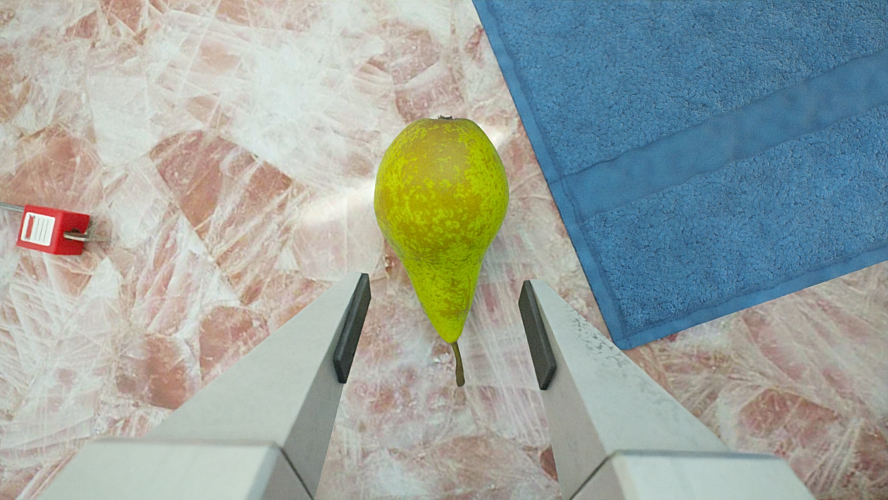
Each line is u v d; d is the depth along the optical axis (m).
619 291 0.145
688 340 0.144
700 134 0.145
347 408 0.161
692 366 0.143
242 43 0.180
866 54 0.138
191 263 0.176
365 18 0.172
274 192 0.173
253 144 0.176
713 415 0.141
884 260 0.133
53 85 0.194
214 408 0.055
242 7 0.181
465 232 0.109
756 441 0.139
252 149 0.176
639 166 0.147
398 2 0.170
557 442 0.073
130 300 0.180
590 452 0.058
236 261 0.173
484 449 0.152
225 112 0.179
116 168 0.186
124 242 0.182
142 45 0.188
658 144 0.147
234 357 0.170
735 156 0.142
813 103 0.140
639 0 0.151
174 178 0.181
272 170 0.174
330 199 0.169
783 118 0.141
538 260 0.154
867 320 0.136
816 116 0.139
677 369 0.144
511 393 0.152
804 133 0.140
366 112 0.169
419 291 0.135
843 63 0.139
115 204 0.184
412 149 0.106
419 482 0.155
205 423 0.053
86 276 0.184
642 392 0.064
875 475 0.133
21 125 0.196
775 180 0.140
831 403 0.136
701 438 0.056
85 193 0.187
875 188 0.135
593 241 0.148
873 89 0.137
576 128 0.151
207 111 0.180
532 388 0.151
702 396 0.142
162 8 0.188
